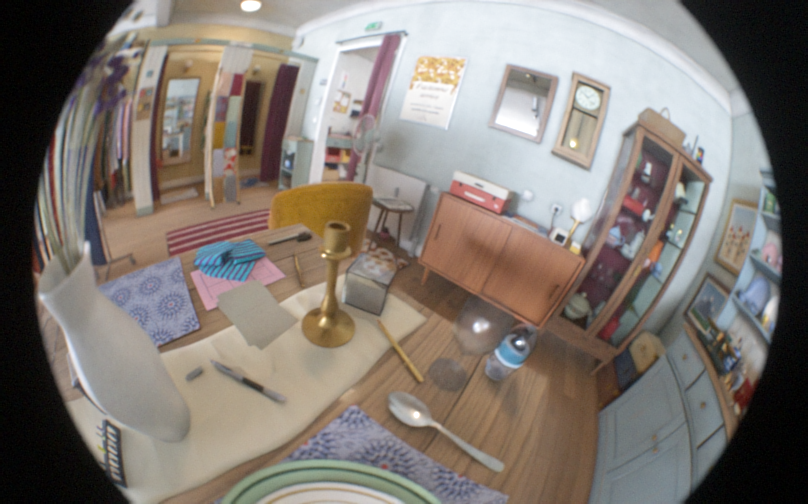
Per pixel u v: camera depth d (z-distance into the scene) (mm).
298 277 434
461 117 1664
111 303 68
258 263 435
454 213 1497
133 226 1192
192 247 1359
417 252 2272
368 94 1955
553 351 1462
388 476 158
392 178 2087
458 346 392
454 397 294
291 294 394
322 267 496
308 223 1076
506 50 1237
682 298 894
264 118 3043
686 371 378
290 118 2583
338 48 2065
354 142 1802
